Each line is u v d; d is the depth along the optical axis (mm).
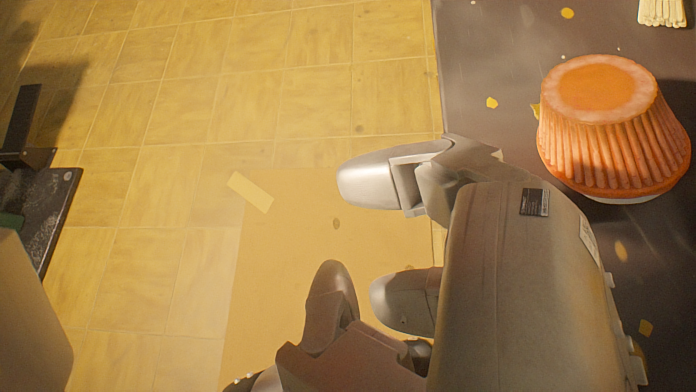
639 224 252
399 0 1493
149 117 1490
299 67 1445
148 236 1249
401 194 184
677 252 240
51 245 1292
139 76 1609
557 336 88
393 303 191
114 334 1124
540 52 326
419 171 173
